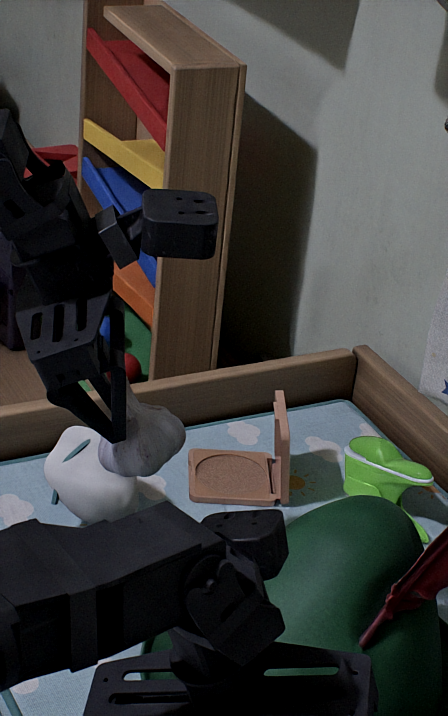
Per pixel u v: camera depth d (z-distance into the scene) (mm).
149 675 955
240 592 628
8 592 571
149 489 1165
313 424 1286
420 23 1218
